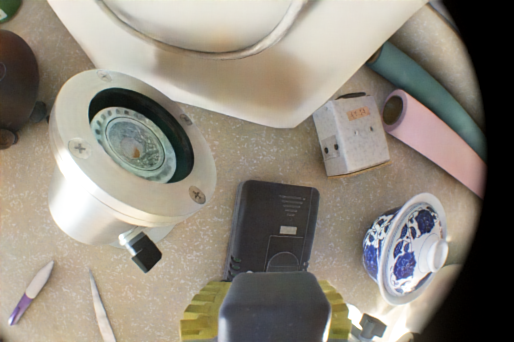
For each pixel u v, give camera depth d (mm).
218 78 152
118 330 183
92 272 191
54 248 193
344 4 64
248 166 209
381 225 164
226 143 212
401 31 192
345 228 203
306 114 173
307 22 81
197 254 197
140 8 97
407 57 190
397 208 164
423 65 213
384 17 62
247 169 209
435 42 168
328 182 209
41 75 218
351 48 86
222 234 200
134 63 160
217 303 108
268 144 212
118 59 158
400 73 196
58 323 179
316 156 212
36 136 208
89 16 108
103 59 163
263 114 187
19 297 181
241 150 211
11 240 191
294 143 213
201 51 118
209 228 201
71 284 188
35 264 189
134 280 192
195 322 87
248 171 209
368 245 170
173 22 104
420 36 178
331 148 191
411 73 191
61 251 193
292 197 178
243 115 201
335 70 105
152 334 184
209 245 199
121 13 103
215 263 196
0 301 177
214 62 134
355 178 210
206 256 197
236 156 210
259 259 166
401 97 186
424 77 188
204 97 188
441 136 173
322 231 202
